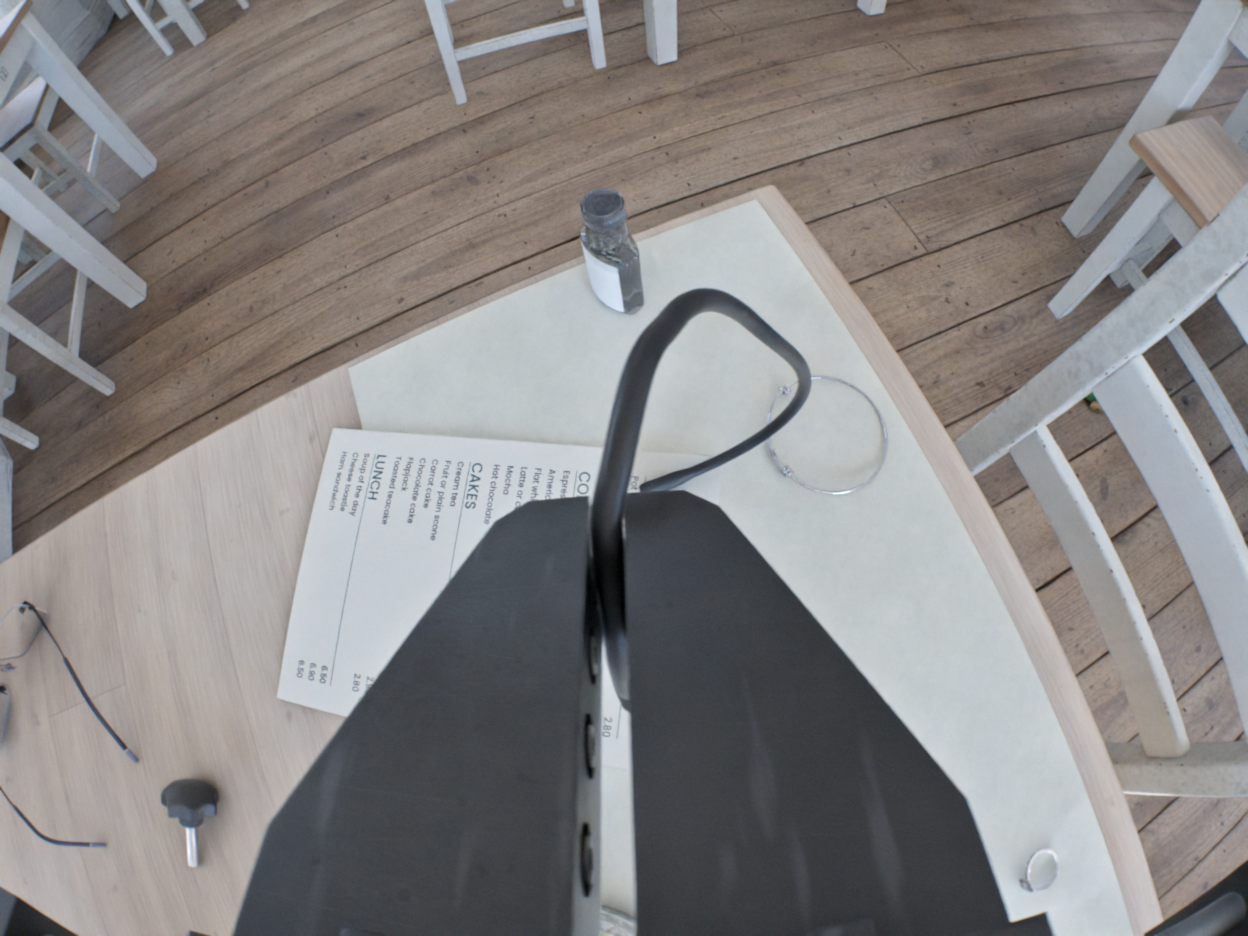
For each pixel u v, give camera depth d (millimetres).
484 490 296
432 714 66
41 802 261
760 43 1445
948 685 245
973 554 263
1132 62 1366
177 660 285
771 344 174
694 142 1330
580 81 1447
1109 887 199
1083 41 1404
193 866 242
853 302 313
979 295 1132
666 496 98
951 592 259
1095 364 346
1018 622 251
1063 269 1135
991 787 227
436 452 305
